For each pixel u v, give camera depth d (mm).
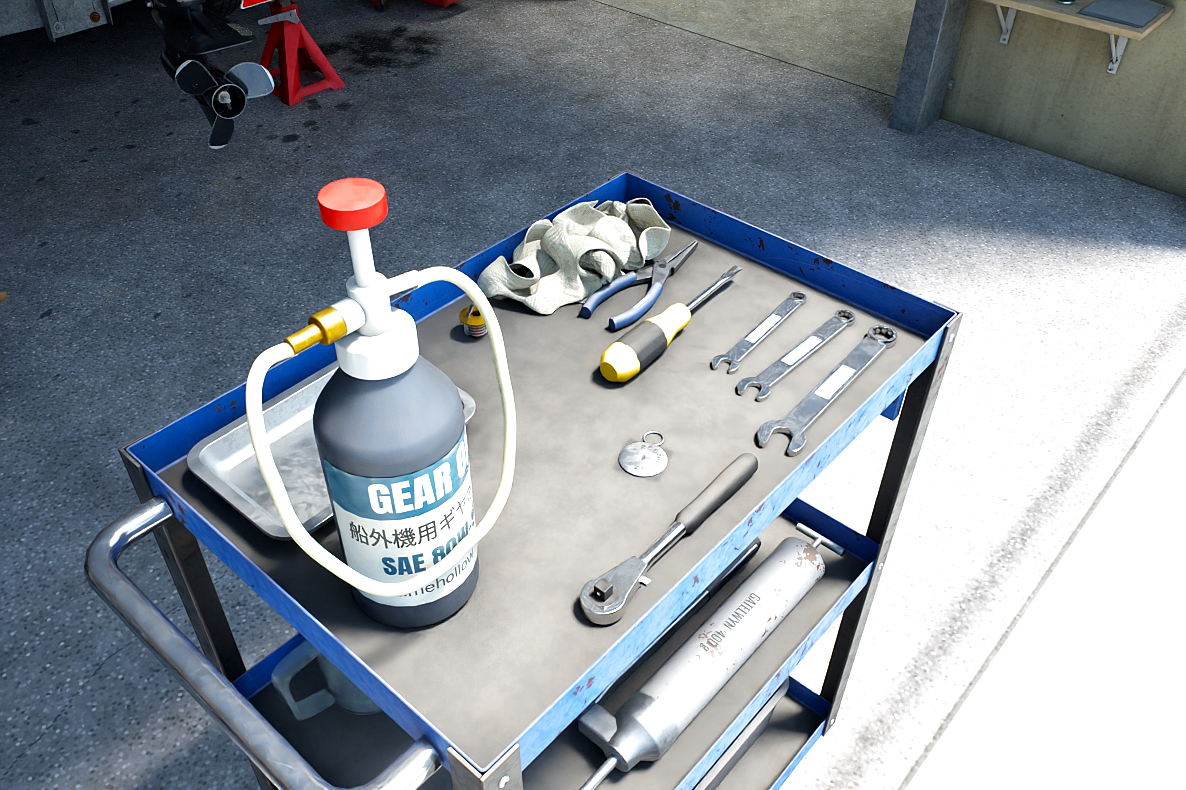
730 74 3255
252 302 2260
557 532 739
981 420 1980
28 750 1423
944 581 1672
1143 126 2646
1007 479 1856
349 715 981
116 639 1568
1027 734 1458
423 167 2753
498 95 3114
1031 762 1424
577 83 3189
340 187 506
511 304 958
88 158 2774
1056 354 2144
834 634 1588
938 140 2909
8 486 1817
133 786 1384
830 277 970
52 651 1550
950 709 1488
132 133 2892
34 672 1521
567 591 697
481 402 849
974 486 1841
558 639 667
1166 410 2008
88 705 1479
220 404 801
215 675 627
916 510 1794
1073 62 2685
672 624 1023
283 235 2478
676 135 2917
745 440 816
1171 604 1640
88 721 1459
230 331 2177
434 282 930
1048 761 1426
